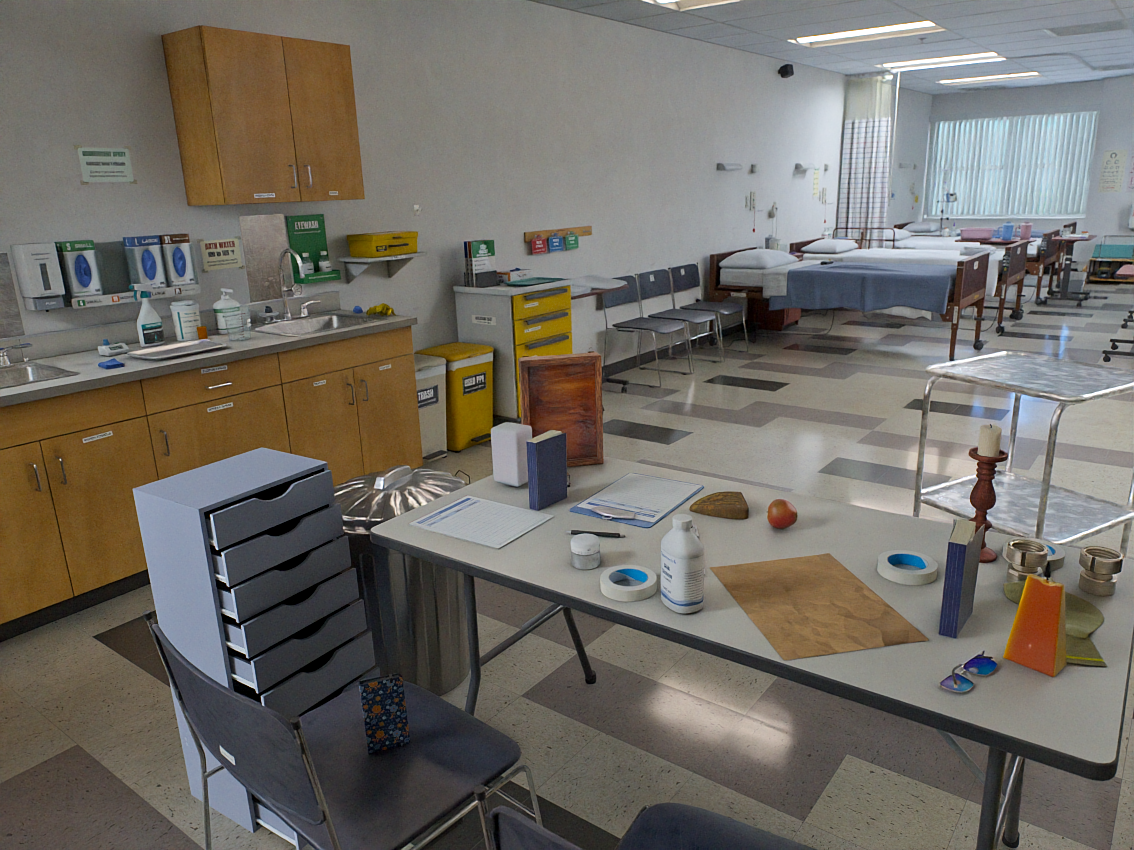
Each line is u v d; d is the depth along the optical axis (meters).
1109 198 11.426
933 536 1.839
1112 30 7.307
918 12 6.211
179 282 3.740
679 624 1.508
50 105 3.299
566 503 2.097
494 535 1.908
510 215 5.543
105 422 3.073
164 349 3.465
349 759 1.630
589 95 6.031
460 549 1.850
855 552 1.773
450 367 4.749
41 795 2.198
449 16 4.871
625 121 6.436
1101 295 10.203
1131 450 4.598
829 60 8.634
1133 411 5.329
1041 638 1.322
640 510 2.025
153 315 3.578
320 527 2.036
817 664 1.370
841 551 1.780
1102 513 2.651
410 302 4.953
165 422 3.255
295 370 3.694
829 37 7.290
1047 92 11.893
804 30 6.816
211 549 2.008
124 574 3.212
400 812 1.482
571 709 2.487
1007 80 11.093
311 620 2.011
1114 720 1.208
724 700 2.506
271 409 3.626
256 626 1.877
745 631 1.477
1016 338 7.760
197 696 1.378
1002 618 1.493
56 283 3.306
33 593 2.960
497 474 2.216
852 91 9.814
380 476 2.476
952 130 12.704
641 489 2.163
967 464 4.461
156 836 2.044
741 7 5.821
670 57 6.809
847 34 7.182
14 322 3.308
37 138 3.279
